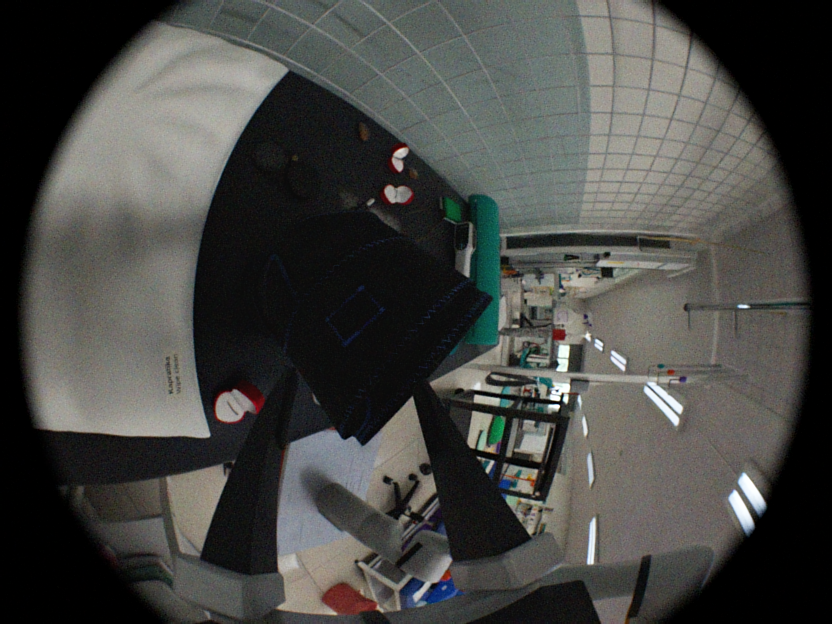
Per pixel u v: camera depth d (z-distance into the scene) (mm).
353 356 111
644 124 267
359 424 122
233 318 220
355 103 441
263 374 253
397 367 111
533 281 4122
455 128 561
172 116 63
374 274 128
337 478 453
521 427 8934
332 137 310
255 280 184
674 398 1173
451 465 61
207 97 82
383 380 112
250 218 227
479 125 532
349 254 132
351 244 139
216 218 188
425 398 87
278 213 260
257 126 198
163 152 74
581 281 3576
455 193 741
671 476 802
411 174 497
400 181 481
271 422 54
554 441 1561
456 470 58
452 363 735
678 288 1334
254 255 239
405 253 145
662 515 615
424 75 349
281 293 136
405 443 1486
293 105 232
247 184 213
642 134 310
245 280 207
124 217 60
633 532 880
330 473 438
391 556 254
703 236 551
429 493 1844
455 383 2157
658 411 1514
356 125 349
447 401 1621
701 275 886
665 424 1272
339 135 321
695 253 723
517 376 1373
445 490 61
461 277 156
